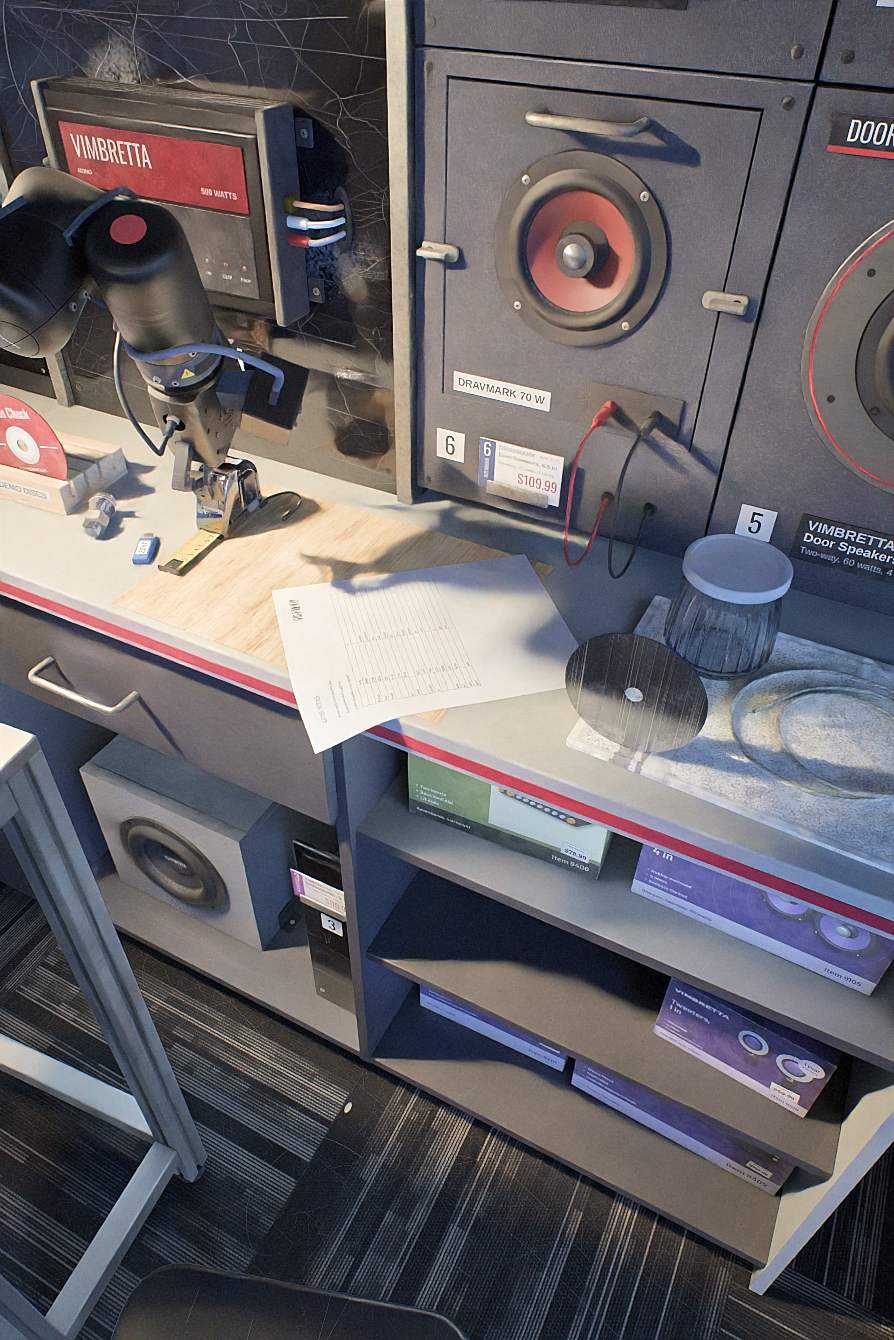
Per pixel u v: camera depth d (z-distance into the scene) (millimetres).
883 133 668
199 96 874
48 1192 1335
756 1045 1026
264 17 826
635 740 766
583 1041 1120
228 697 937
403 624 903
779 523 888
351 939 1180
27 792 766
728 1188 1261
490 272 872
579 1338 1212
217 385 806
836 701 825
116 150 918
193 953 1521
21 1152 1376
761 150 711
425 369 968
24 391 1292
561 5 715
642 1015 1147
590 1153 1293
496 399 951
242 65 862
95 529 999
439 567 978
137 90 892
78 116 916
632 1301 1244
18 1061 1340
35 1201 1326
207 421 806
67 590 940
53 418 1230
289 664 855
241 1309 684
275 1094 1447
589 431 851
